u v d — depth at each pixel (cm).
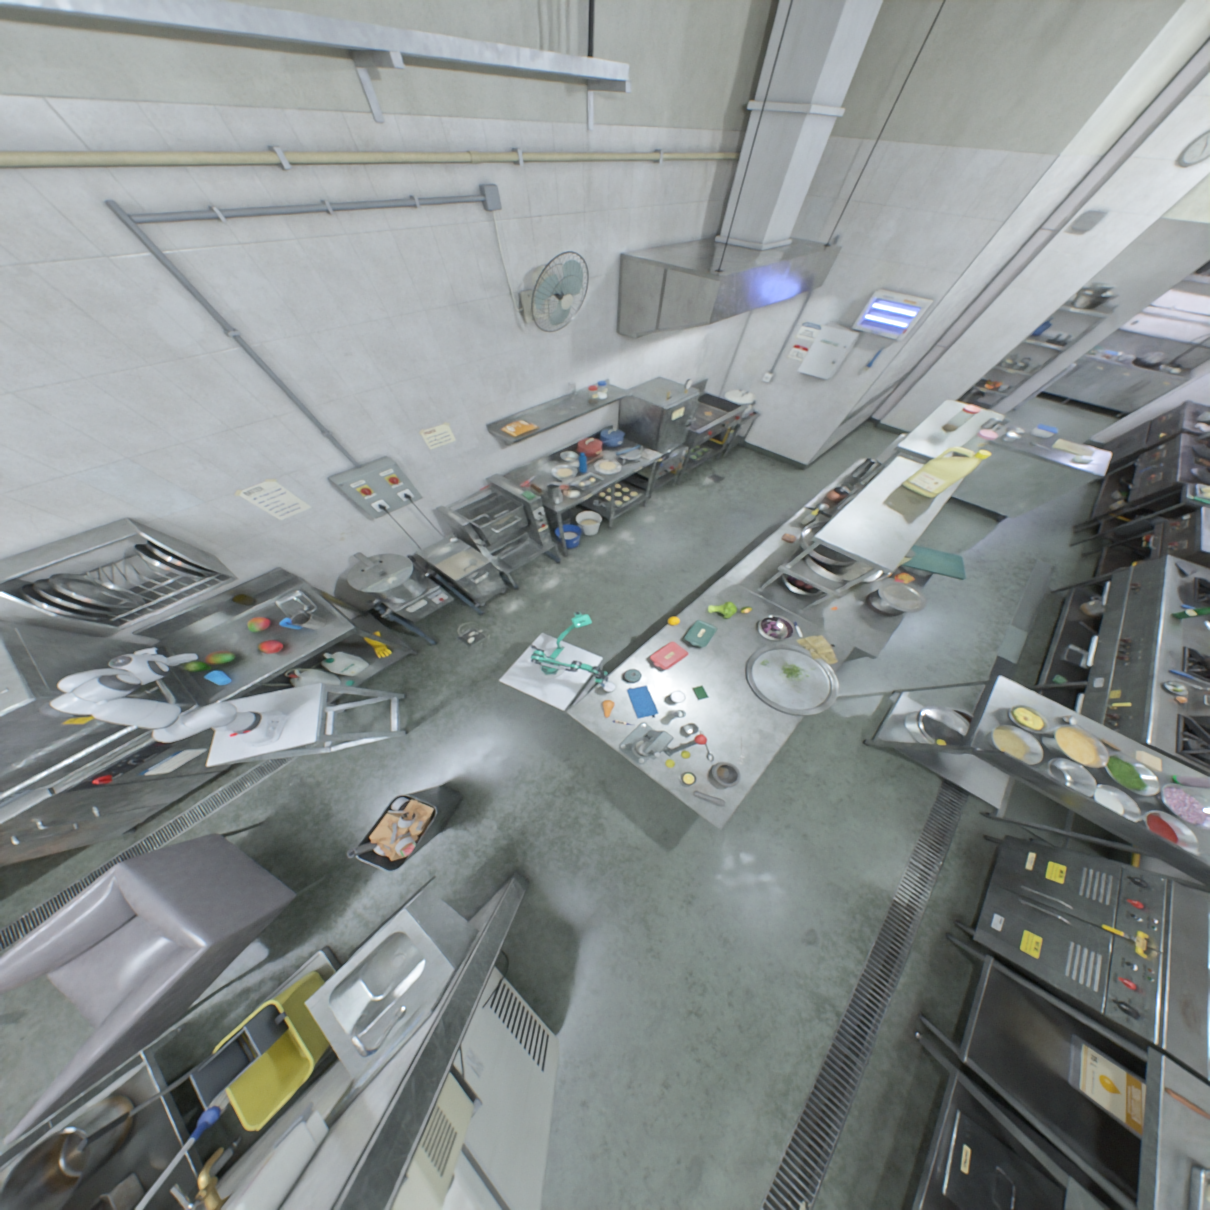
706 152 200.9
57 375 111.3
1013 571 362.3
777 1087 162.1
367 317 152.5
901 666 292.4
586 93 147.4
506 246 168.2
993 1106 140.0
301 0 94.6
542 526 276.1
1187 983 131.4
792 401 394.1
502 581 292.6
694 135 189.6
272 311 132.4
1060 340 452.6
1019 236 293.9
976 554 374.7
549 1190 144.2
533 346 216.6
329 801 219.5
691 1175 147.6
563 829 216.3
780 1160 150.7
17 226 91.2
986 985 167.7
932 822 228.4
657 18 145.3
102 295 106.5
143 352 119.3
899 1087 163.6
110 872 145.9
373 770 230.6
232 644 193.8
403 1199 75.4
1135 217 290.8
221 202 108.6
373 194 128.1
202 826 209.4
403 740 242.1
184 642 191.7
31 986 170.1
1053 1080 151.6
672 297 212.3
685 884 203.4
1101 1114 146.8
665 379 314.3
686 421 326.1
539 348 220.5
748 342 373.6
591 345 246.5
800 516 278.0
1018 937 171.1
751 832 219.7
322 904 191.7
